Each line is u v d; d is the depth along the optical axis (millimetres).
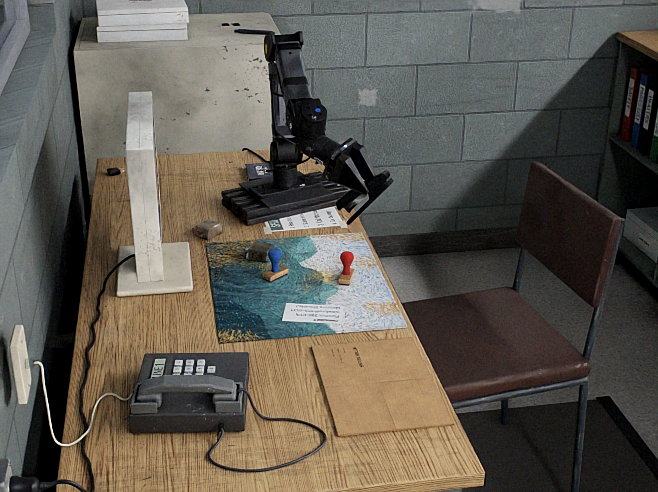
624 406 2998
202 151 3071
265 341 1927
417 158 3772
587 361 2334
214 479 1542
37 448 1806
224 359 1783
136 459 1586
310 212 2513
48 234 2174
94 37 3020
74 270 2668
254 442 1630
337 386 1776
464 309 2556
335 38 3502
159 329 1967
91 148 3003
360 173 2201
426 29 3548
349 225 2442
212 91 2991
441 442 1634
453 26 3561
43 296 2025
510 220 3970
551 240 2429
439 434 1654
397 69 3596
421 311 2545
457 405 2253
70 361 2426
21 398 1516
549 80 3725
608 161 3899
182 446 1618
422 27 3542
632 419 2936
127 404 1727
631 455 2771
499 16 3575
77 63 2880
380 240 3899
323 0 3433
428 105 3682
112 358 1866
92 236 2370
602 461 2745
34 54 2396
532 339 2419
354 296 2097
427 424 1672
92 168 3032
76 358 1865
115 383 1788
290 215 2486
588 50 3698
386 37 3534
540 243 2479
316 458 1592
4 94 2084
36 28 2627
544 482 2660
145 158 1874
